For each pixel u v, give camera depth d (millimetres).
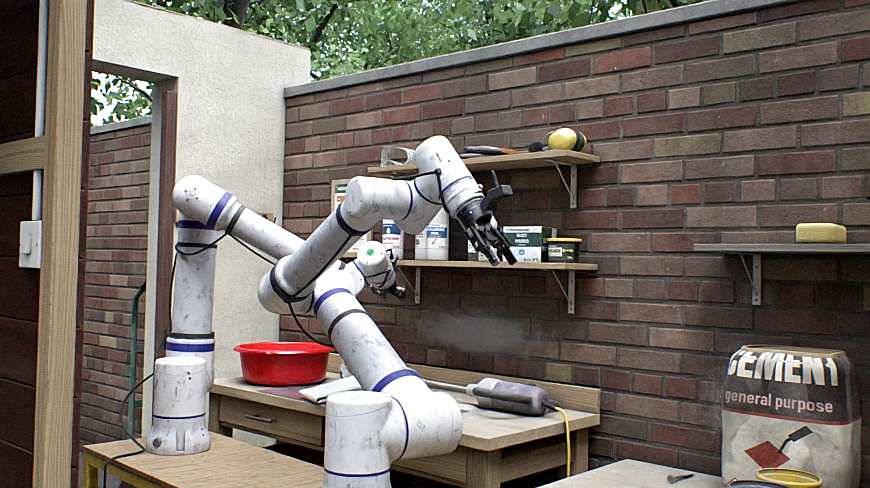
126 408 4837
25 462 1543
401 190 2017
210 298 2789
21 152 1549
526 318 2947
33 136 1568
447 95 3234
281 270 2318
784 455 2062
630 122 2695
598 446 2733
